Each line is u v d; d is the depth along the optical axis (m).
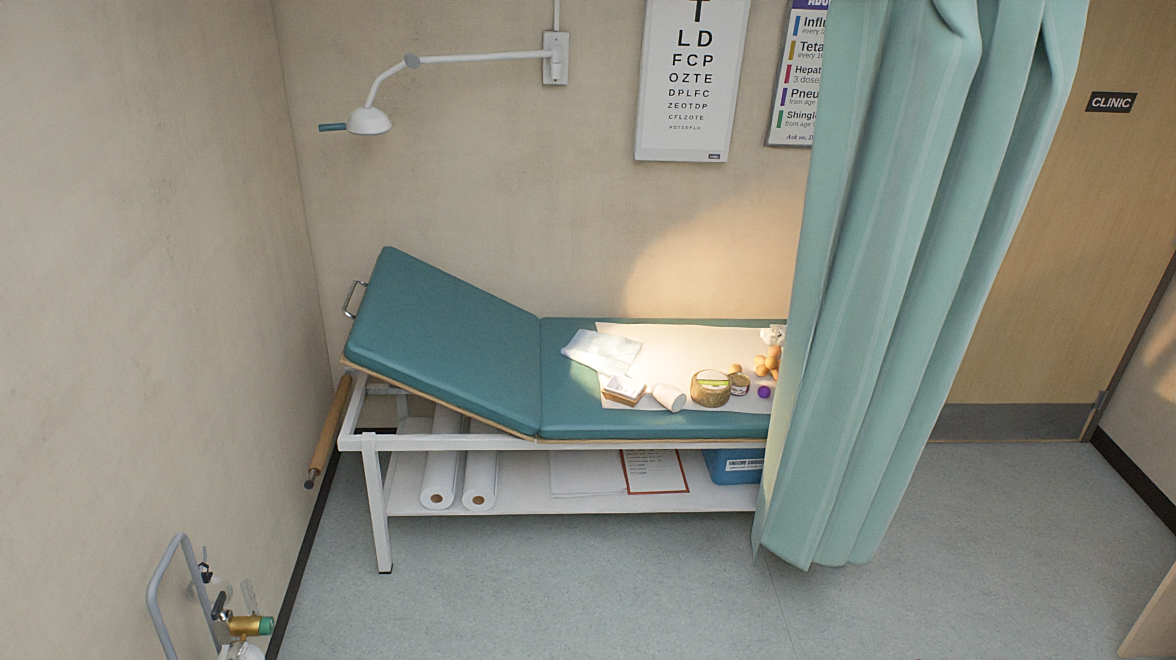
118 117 1.447
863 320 1.910
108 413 1.421
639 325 2.847
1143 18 2.473
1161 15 2.472
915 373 1.953
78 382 1.326
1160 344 3.078
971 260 1.837
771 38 2.442
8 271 1.146
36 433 1.214
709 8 2.334
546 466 2.807
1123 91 2.598
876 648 2.508
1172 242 2.925
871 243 1.851
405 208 2.665
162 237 1.623
